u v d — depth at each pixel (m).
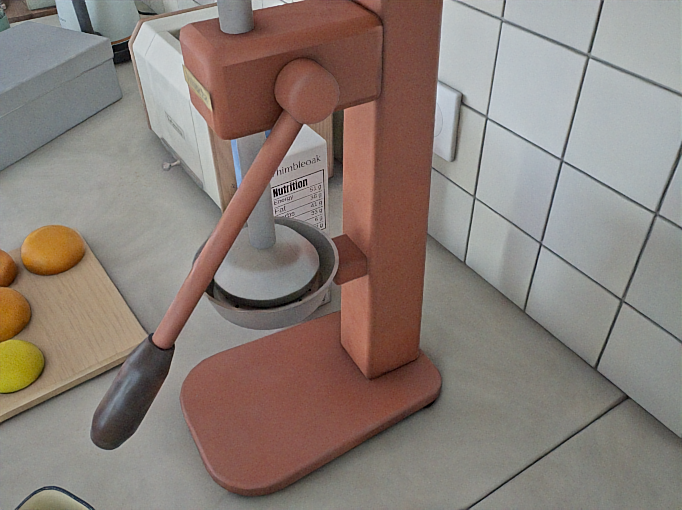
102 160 0.968
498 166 0.654
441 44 0.660
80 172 0.943
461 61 0.643
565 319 0.653
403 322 0.581
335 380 0.612
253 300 0.460
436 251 0.791
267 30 0.366
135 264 0.781
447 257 0.782
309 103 0.362
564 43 0.528
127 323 0.682
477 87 0.638
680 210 0.494
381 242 0.503
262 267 0.460
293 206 0.609
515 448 0.577
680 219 0.497
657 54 0.462
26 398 0.609
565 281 0.632
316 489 0.549
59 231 0.752
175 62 0.819
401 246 0.518
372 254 0.510
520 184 0.636
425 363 0.626
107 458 0.575
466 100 0.659
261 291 0.459
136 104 1.109
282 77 0.363
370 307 0.548
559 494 0.542
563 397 0.619
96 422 0.436
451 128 0.683
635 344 0.584
